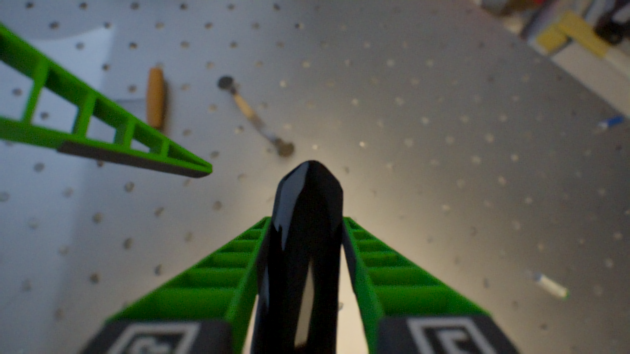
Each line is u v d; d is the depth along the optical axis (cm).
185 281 10.0
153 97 36.6
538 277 39.0
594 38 54.0
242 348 9.0
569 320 39.2
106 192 35.0
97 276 33.6
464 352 6.8
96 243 33.4
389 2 49.0
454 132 44.2
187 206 35.9
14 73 37.1
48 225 33.2
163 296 8.8
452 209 40.9
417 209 40.2
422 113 44.3
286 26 44.8
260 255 11.7
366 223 38.6
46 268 32.1
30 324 30.6
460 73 47.3
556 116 47.9
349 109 42.7
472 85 47.0
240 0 44.9
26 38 38.5
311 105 43.3
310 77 43.1
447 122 44.5
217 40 42.5
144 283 33.1
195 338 7.0
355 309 35.6
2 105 35.8
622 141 48.5
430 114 44.4
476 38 49.7
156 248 34.2
